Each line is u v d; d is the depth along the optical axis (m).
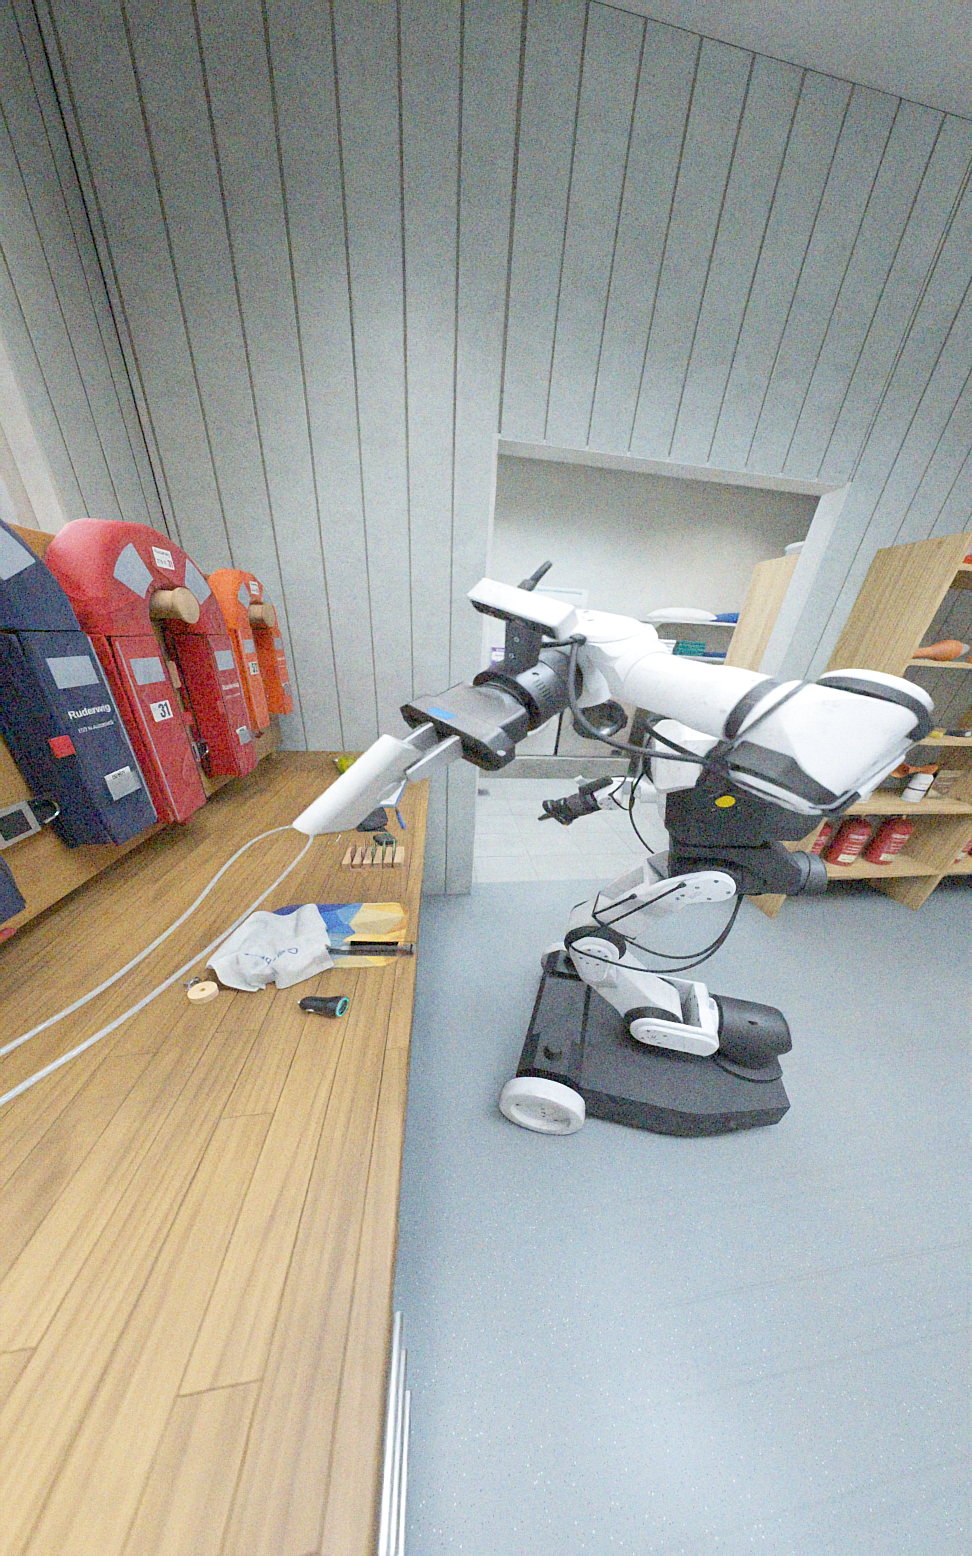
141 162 0.911
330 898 0.729
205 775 1.002
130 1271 0.301
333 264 1.019
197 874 0.775
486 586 0.352
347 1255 0.315
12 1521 0.217
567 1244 0.876
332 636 1.414
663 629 3.930
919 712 0.305
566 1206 0.935
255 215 0.967
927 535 1.524
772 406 1.275
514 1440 0.659
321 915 0.682
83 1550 0.211
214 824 0.968
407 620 1.421
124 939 0.609
